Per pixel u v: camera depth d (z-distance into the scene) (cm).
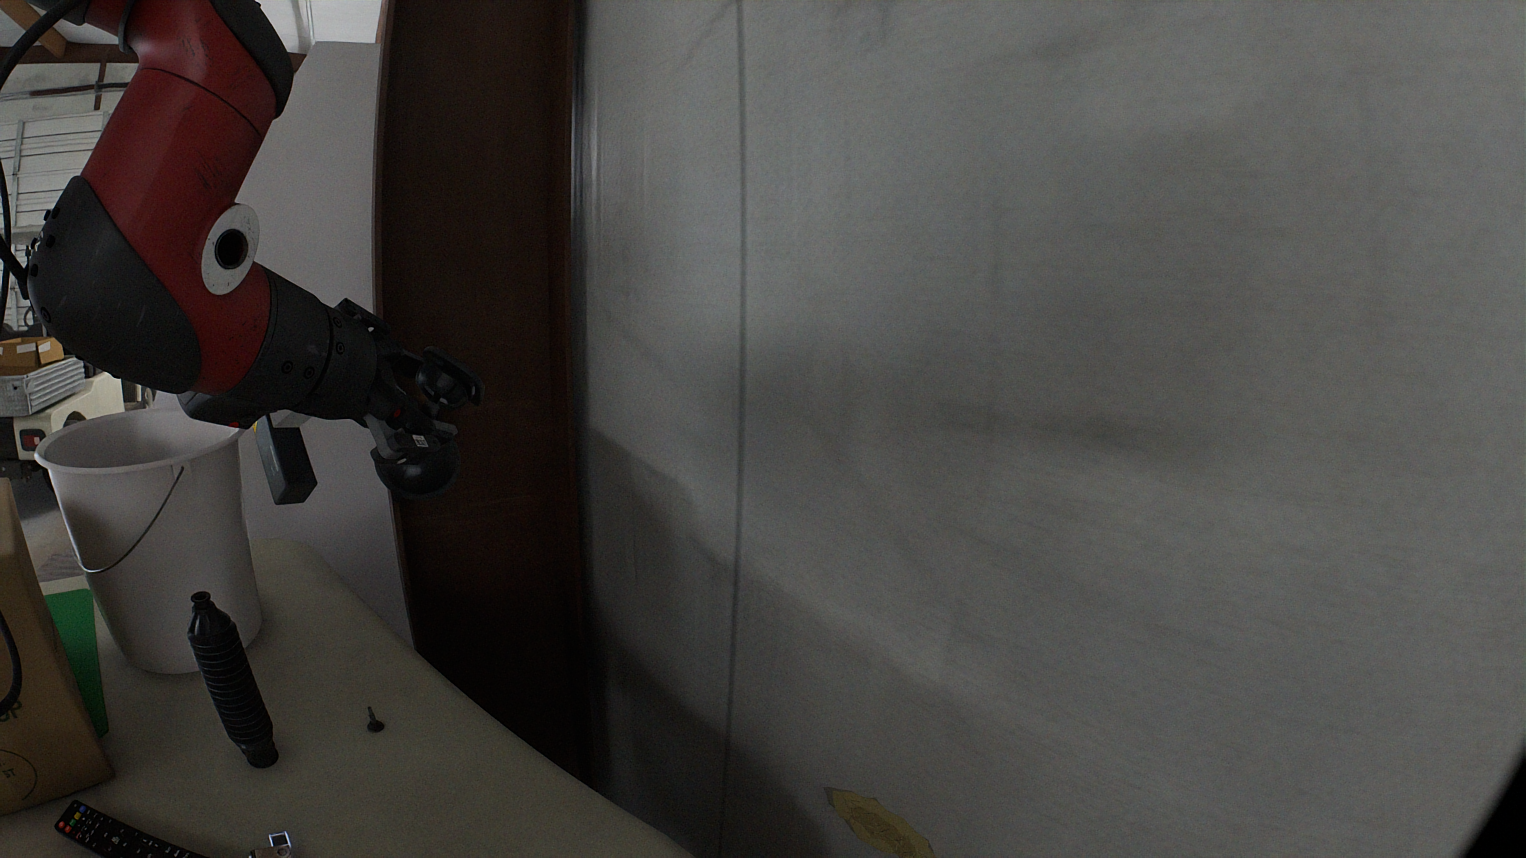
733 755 54.1
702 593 58.8
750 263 50.3
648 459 68.1
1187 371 20.5
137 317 19.3
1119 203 23.5
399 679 52.3
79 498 38.0
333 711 45.1
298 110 107.5
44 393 198.5
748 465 51.5
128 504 40.6
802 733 44.4
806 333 44.6
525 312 84.2
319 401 33.2
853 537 40.3
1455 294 8.0
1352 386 13.0
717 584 56.3
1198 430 19.9
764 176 48.1
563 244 79.4
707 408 57.0
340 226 111.3
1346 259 13.3
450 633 80.2
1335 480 13.3
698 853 61.9
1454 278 8.1
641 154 66.6
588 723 85.0
